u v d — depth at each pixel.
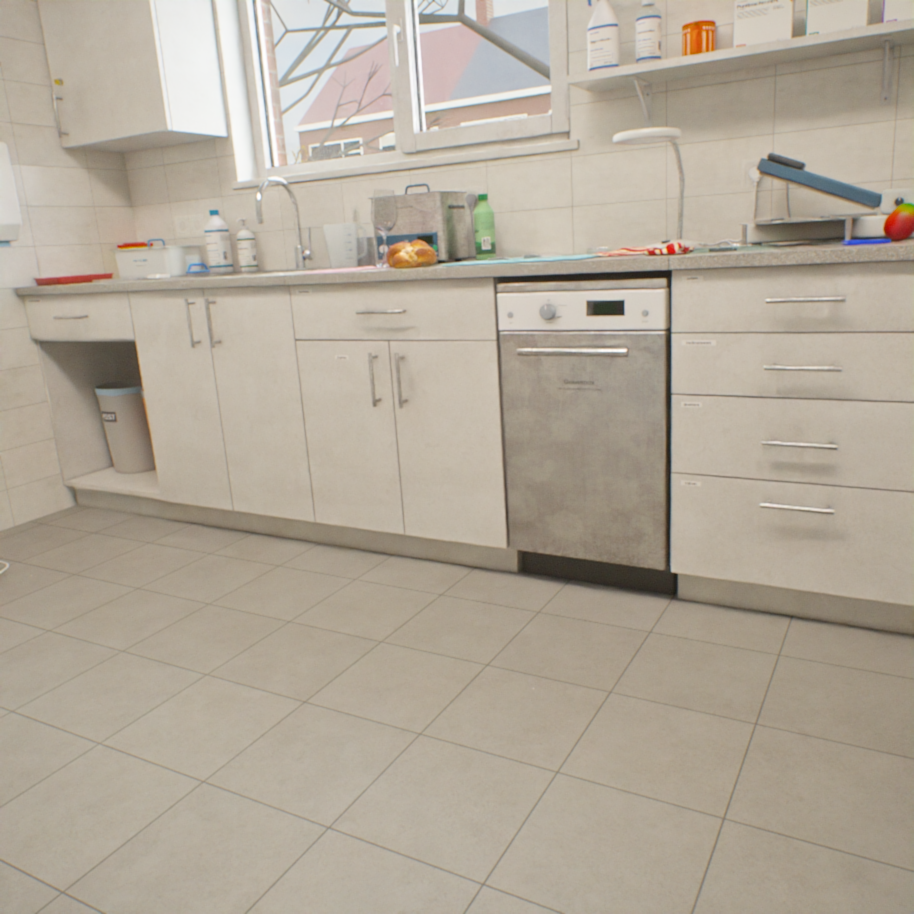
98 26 2.975
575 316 2.053
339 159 3.101
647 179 2.459
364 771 1.548
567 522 2.213
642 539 2.118
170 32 2.912
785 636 1.951
